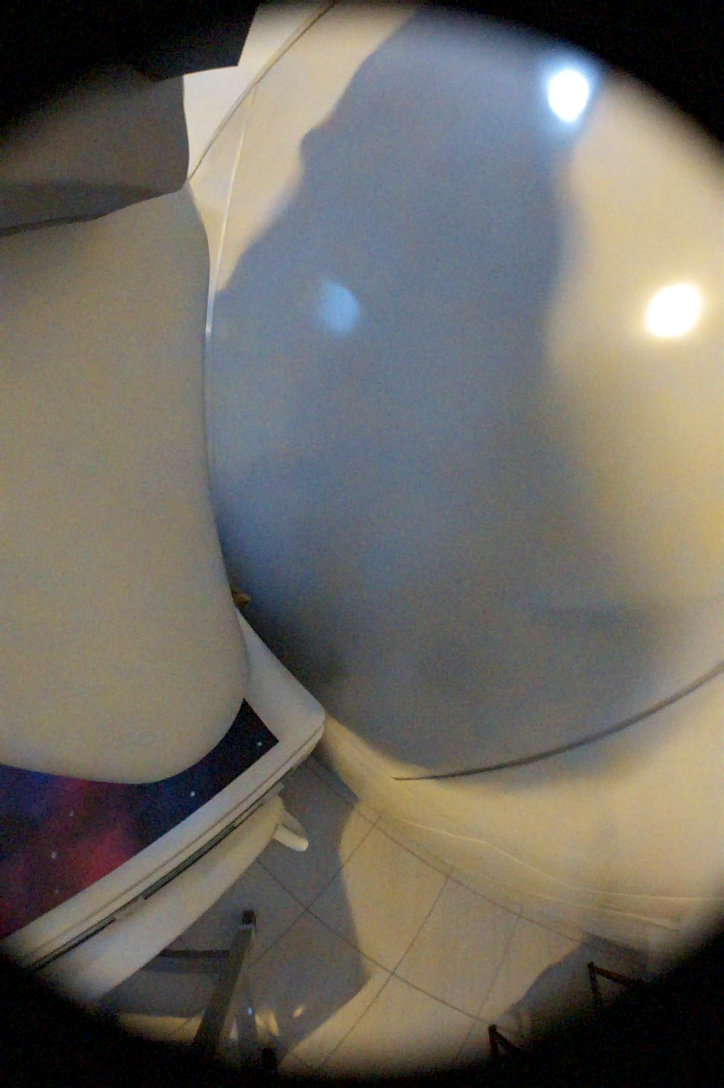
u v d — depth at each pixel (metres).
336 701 0.187
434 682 0.095
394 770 0.176
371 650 0.118
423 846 0.340
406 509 0.076
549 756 0.062
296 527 0.123
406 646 0.099
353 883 0.271
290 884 0.251
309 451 0.096
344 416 0.078
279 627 0.203
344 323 0.063
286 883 0.252
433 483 0.066
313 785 0.496
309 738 0.067
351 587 0.110
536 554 0.052
